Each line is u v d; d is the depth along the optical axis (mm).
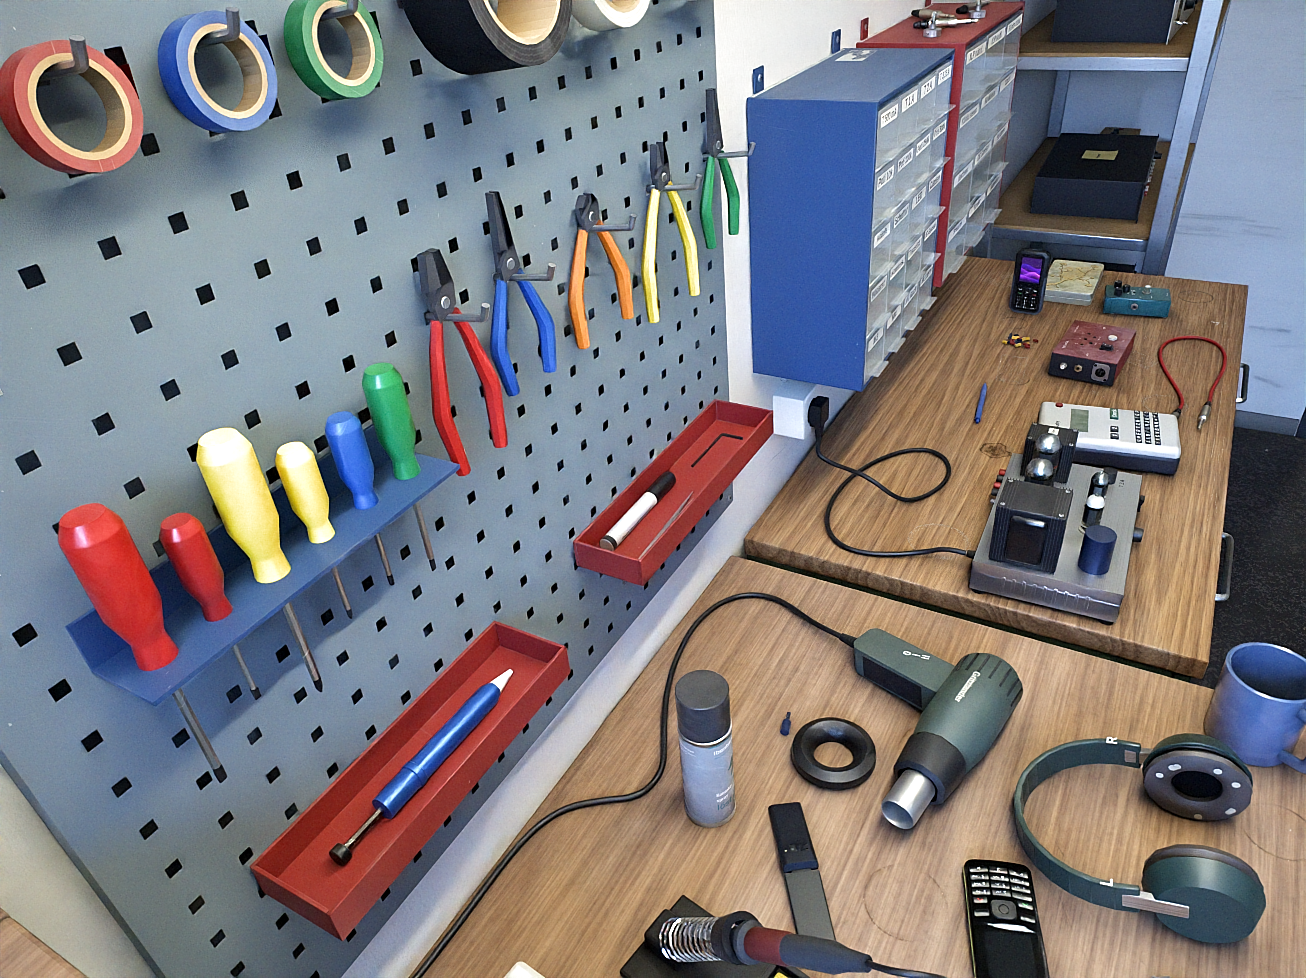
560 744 975
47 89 395
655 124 826
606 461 884
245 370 511
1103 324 1755
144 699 451
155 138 461
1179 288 1863
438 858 784
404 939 805
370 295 578
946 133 1217
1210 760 820
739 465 982
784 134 1015
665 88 827
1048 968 765
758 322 1160
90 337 434
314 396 557
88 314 430
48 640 448
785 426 1308
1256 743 894
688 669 1085
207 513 510
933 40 1233
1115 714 979
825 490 1369
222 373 499
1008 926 780
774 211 1069
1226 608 2354
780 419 1306
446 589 712
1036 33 2171
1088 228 2132
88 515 422
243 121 448
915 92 1054
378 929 732
